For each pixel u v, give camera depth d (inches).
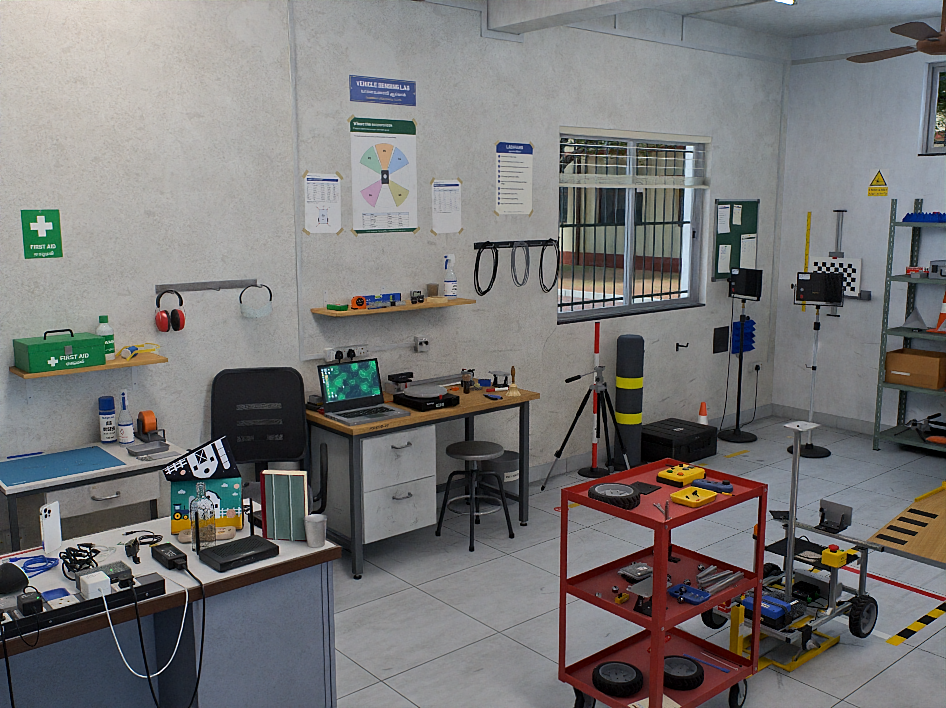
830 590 138.50
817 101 276.30
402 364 198.37
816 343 249.36
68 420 153.77
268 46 168.67
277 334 177.52
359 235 186.93
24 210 145.10
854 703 128.39
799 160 282.90
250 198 170.19
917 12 241.70
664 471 124.97
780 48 277.01
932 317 257.28
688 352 266.15
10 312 145.75
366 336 191.25
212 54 161.94
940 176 251.45
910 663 139.42
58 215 148.52
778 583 153.27
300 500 107.52
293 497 107.59
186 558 101.14
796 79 280.71
